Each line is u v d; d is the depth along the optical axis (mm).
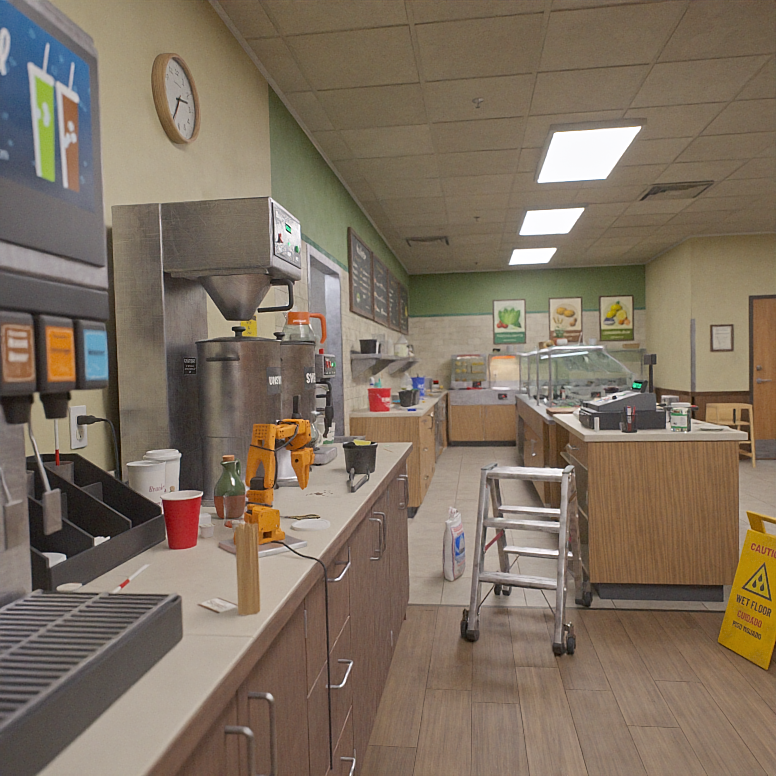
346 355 5418
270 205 1771
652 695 2469
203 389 1872
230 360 1792
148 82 2173
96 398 1840
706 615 3228
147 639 815
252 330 3129
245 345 1838
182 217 1801
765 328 8047
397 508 2851
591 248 8885
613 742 2170
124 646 762
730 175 5515
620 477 3414
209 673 814
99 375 878
